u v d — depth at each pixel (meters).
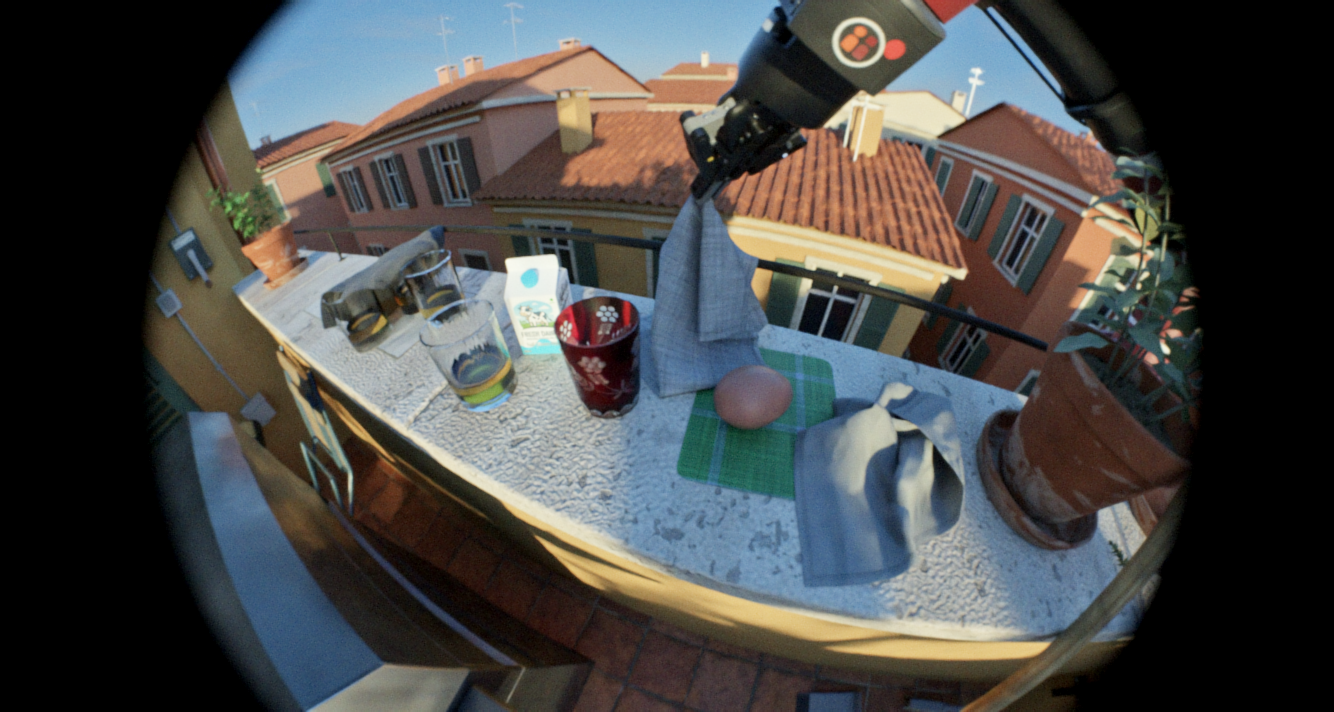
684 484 0.272
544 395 0.343
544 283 0.338
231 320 0.750
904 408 0.286
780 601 0.209
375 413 0.333
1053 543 0.173
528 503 0.258
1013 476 0.229
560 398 0.340
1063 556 0.180
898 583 0.199
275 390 1.000
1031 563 0.185
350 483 0.820
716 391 0.293
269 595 0.139
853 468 0.261
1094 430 0.137
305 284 0.612
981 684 0.653
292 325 0.464
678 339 0.353
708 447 0.297
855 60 0.104
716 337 0.342
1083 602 0.142
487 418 0.318
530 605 0.986
